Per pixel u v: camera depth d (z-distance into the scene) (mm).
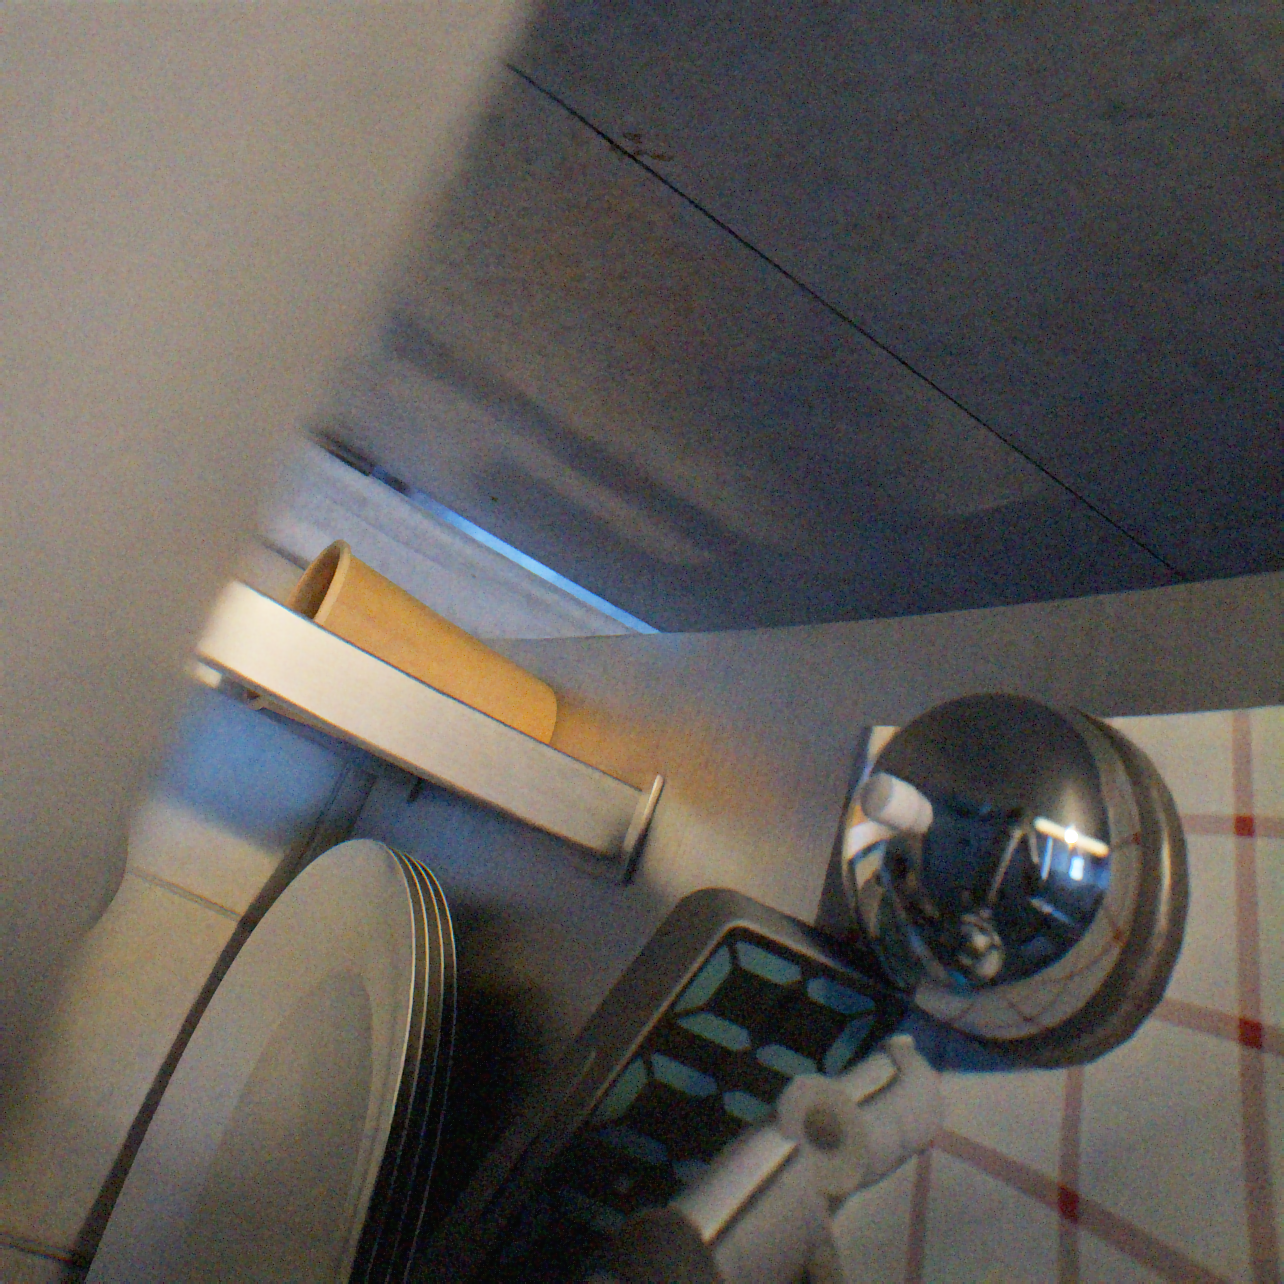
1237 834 184
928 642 299
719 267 348
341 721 315
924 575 482
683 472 488
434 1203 300
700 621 670
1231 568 376
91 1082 445
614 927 323
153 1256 367
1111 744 213
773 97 278
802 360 373
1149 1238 156
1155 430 326
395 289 453
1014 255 289
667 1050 204
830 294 336
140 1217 383
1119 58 225
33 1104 431
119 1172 437
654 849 336
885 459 407
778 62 268
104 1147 438
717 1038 206
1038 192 267
